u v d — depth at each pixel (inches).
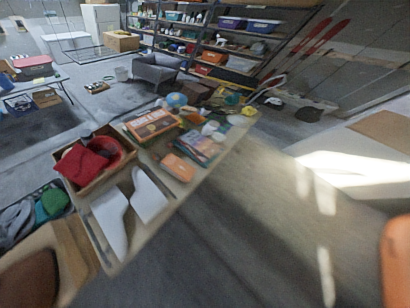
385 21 64.53
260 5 75.70
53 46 133.13
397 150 42.12
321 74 87.19
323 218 48.41
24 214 38.61
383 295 33.45
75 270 25.94
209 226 46.18
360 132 47.15
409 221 41.92
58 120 83.87
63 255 25.91
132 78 119.20
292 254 41.44
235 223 46.91
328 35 77.63
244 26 103.05
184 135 41.50
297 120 87.58
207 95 59.59
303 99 93.78
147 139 39.80
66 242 29.85
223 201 51.94
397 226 41.77
